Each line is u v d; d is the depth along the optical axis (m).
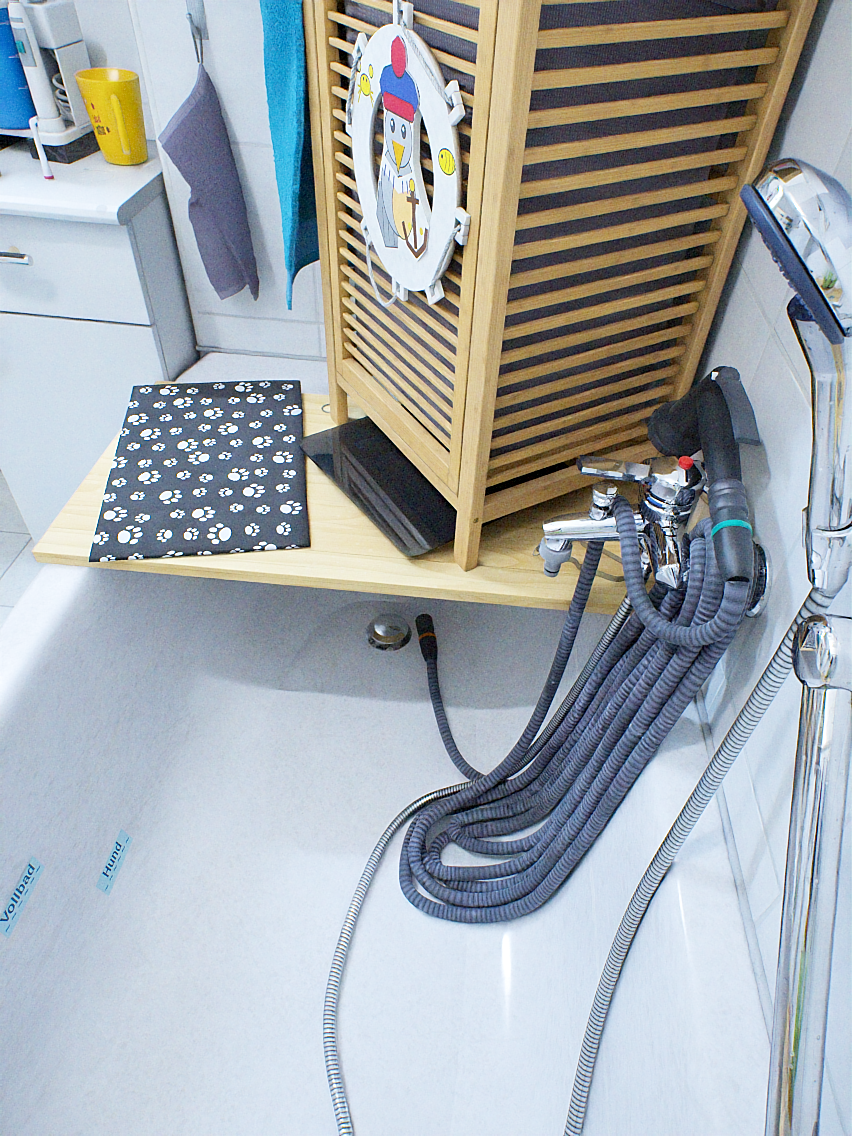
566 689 1.032
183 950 0.891
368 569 0.859
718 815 0.669
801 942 0.388
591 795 0.786
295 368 1.230
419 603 1.321
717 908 0.609
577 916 0.814
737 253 0.794
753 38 0.823
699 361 0.889
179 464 0.982
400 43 0.620
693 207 0.747
